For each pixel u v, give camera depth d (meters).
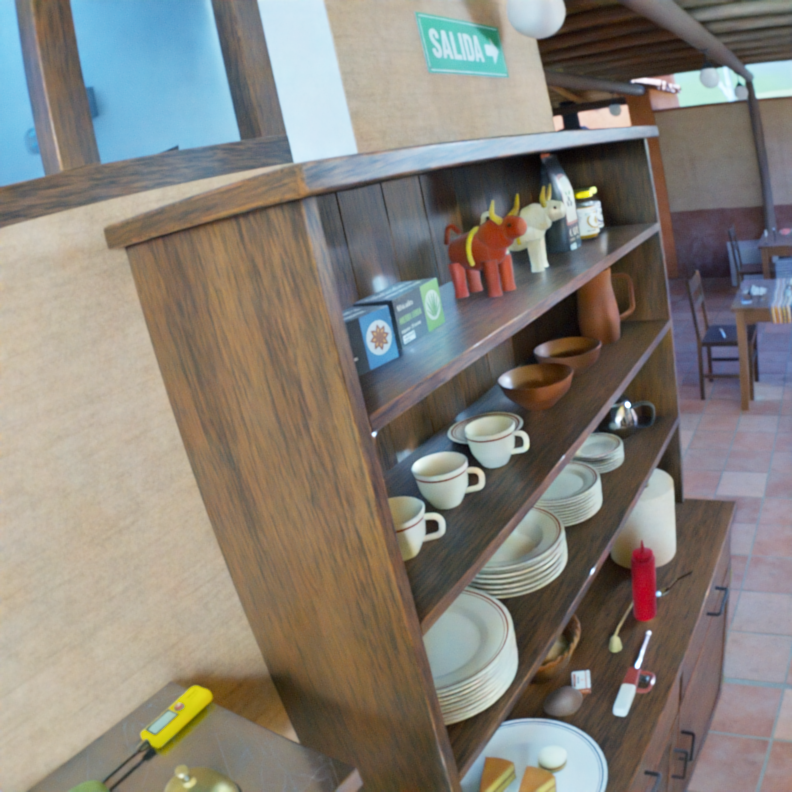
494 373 1.482
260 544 0.819
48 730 0.653
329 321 0.617
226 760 0.651
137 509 0.780
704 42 3.639
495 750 1.161
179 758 0.660
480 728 0.900
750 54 5.789
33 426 0.669
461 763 0.841
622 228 1.611
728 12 3.396
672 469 1.832
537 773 1.024
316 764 0.629
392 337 0.846
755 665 2.180
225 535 0.859
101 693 0.720
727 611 1.865
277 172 0.554
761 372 4.860
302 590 0.806
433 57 1.303
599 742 1.120
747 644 2.301
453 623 1.047
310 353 0.645
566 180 1.400
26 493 0.659
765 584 2.601
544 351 1.485
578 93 8.414
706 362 5.358
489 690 0.913
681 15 2.904
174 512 0.825
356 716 0.860
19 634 0.639
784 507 3.102
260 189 0.571
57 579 0.685
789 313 3.834
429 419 1.274
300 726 0.968
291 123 1.172
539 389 1.228
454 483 0.965
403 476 1.135
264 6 1.103
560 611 1.121
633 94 7.450
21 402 0.657
